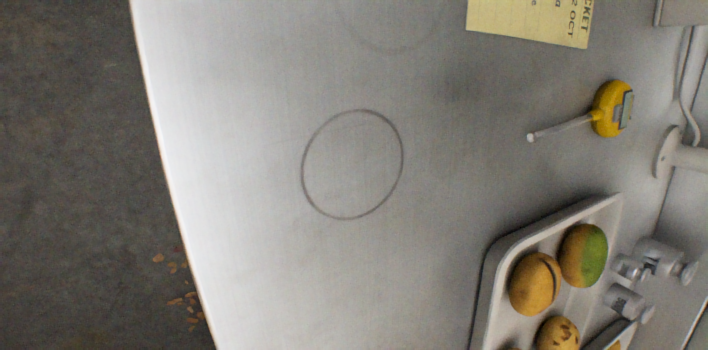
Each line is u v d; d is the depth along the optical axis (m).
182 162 0.159
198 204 0.169
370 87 0.192
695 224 0.462
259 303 0.203
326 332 0.236
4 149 0.773
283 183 0.187
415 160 0.223
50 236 0.881
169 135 0.153
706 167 0.385
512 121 0.255
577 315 0.411
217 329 0.196
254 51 0.158
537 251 0.330
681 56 0.373
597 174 0.350
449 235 0.262
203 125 0.158
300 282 0.212
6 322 0.888
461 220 0.262
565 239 0.339
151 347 1.127
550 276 0.285
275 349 0.220
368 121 0.198
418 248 0.250
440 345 0.308
